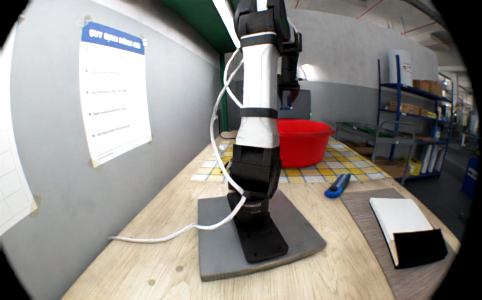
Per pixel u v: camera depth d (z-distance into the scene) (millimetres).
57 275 109
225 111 1246
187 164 689
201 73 824
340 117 1906
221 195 431
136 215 359
